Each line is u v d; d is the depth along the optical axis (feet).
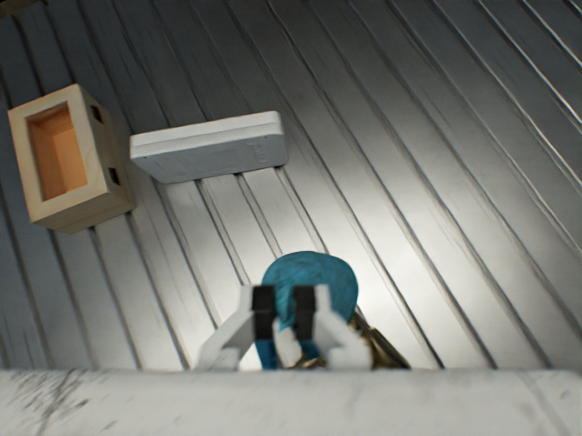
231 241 1.404
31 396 0.335
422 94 1.487
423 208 1.369
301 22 1.628
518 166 1.377
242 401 0.333
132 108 1.595
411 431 0.312
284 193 1.434
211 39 1.675
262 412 0.325
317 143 1.474
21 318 1.403
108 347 1.346
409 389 0.343
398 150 1.436
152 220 1.455
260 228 1.408
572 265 1.272
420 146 1.432
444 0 1.589
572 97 1.426
